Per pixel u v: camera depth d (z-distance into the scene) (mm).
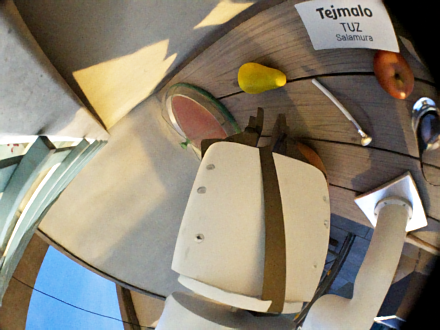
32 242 1127
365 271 125
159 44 174
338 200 319
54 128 75
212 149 110
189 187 1049
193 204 86
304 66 183
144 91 513
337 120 202
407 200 96
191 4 98
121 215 869
